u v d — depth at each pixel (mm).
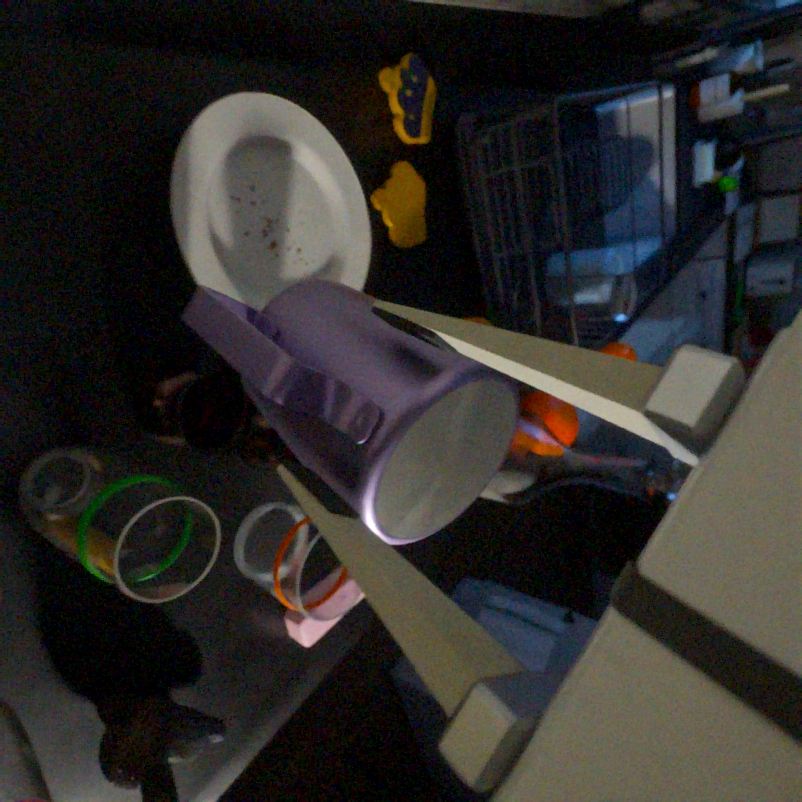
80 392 337
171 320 378
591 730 76
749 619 69
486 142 629
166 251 370
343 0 470
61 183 317
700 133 1534
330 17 460
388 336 181
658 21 1118
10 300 304
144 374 367
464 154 630
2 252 298
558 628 2031
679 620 73
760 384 78
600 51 919
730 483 76
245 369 156
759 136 1050
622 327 1165
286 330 203
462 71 617
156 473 381
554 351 118
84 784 363
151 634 390
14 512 316
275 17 418
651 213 1564
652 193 1537
